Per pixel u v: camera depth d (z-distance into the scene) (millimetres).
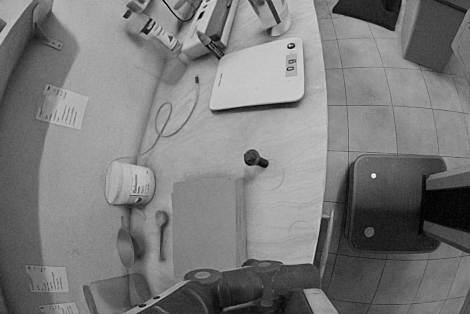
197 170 385
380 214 590
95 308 243
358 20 990
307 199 254
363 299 668
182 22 650
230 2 391
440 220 327
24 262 167
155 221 436
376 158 648
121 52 444
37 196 253
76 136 361
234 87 355
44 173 277
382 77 868
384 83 858
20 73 170
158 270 398
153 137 519
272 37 354
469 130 444
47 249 252
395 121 799
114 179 375
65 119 325
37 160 258
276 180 287
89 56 351
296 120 289
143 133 568
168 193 425
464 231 177
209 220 297
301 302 63
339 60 1054
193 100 447
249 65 347
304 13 320
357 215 648
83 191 382
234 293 77
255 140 323
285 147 290
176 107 483
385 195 596
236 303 76
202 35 343
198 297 63
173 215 348
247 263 139
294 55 294
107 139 450
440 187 363
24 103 204
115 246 461
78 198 367
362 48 963
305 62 298
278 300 88
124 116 496
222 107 360
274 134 306
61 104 307
